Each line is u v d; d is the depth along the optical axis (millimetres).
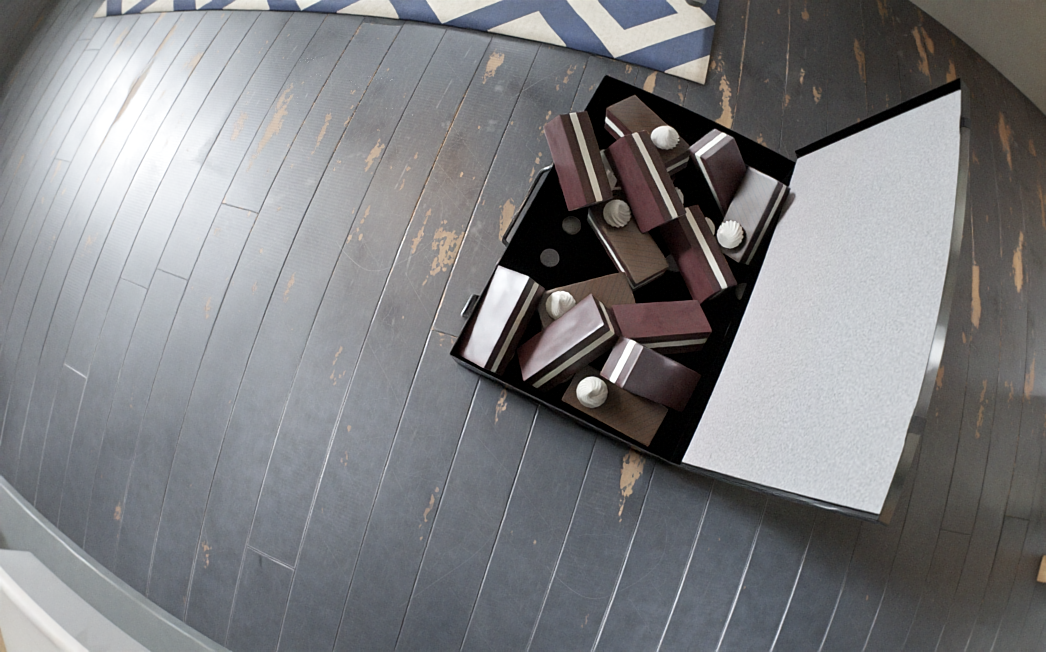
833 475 398
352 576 663
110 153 824
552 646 638
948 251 379
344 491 688
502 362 672
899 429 357
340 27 860
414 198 776
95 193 805
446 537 674
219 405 714
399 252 759
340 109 816
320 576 661
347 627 645
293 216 776
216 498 685
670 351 683
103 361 732
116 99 856
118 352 735
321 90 828
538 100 810
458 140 796
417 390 716
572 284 699
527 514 679
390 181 783
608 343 641
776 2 864
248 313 744
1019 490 653
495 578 661
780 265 624
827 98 813
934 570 635
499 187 777
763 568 654
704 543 665
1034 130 812
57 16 963
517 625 646
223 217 780
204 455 698
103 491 684
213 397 717
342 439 703
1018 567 621
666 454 691
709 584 652
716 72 821
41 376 728
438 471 693
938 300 372
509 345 671
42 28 959
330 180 787
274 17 877
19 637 294
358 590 657
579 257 751
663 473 687
